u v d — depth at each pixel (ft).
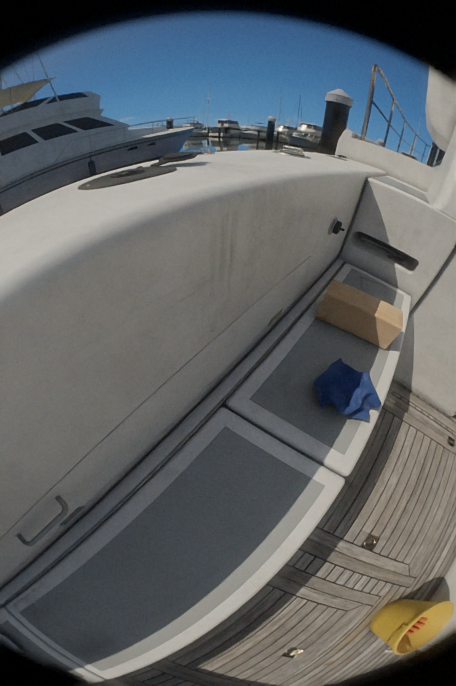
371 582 1.612
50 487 0.689
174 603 0.757
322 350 1.788
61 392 0.545
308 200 1.022
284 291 1.611
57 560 0.827
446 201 1.339
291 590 1.705
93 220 0.432
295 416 1.474
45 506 0.705
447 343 2.406
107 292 0.500
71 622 0.525
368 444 2.836
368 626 1.075
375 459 2.703
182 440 1.378
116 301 0.539
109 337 0.590
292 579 1.806
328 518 2.279
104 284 0.480
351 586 1.630
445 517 1.994
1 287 0.314
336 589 1.637
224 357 1.410
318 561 1.933
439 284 2.038
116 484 1.222
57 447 0.631
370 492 2.436
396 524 2.107
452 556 1.506
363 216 2.079
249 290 1.132
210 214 0.594
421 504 2.215
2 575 0.547
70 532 0.967
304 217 1.118
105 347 0.599
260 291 1.256
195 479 1.235
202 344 1.074
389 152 2.435
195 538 1.028
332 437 1.388
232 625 1.389
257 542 1.017
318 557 1.971
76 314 0.464
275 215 0.872
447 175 1.189
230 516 1.112
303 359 1.733
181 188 0.565
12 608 0.437
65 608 0.598
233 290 0.999
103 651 0.390
